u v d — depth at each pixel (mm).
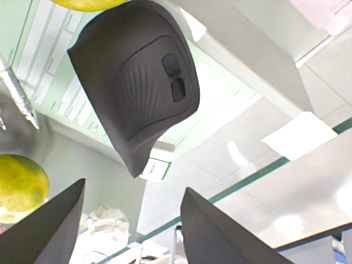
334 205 1789
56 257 61
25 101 208
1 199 226
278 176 1633
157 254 2620
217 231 70
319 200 1765
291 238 2154
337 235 1390
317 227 2002
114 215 306
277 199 1800
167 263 2239
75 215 72
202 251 77
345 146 1413
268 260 59
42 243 52
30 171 243
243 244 64
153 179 256
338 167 1530
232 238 66
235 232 69
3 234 53
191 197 88
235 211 1952
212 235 72
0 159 239
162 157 232
